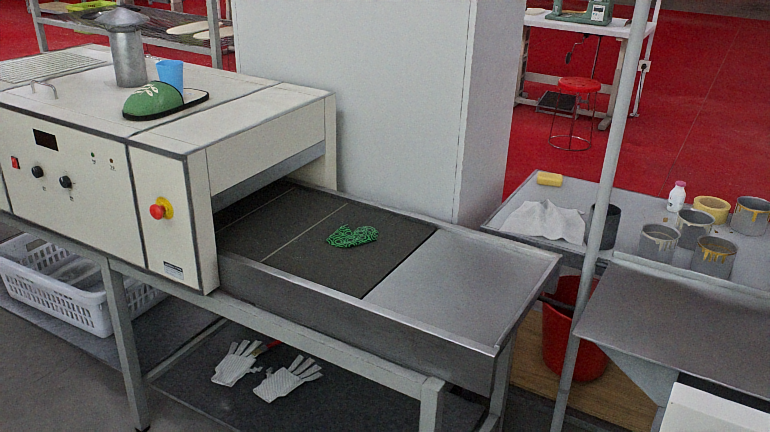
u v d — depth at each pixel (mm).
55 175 1757
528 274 1604
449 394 2061
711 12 10028
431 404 1387
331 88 1999
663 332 1322
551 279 1685
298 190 2000
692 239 1797
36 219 1904
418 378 1402
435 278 1576
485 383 1338
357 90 1952
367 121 1978
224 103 1789
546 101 5246
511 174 4165
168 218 1571
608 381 2142
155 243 1642
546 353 2181
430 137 1886
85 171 1676
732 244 1684
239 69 2162
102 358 2171
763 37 8373
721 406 1157
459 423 1951
